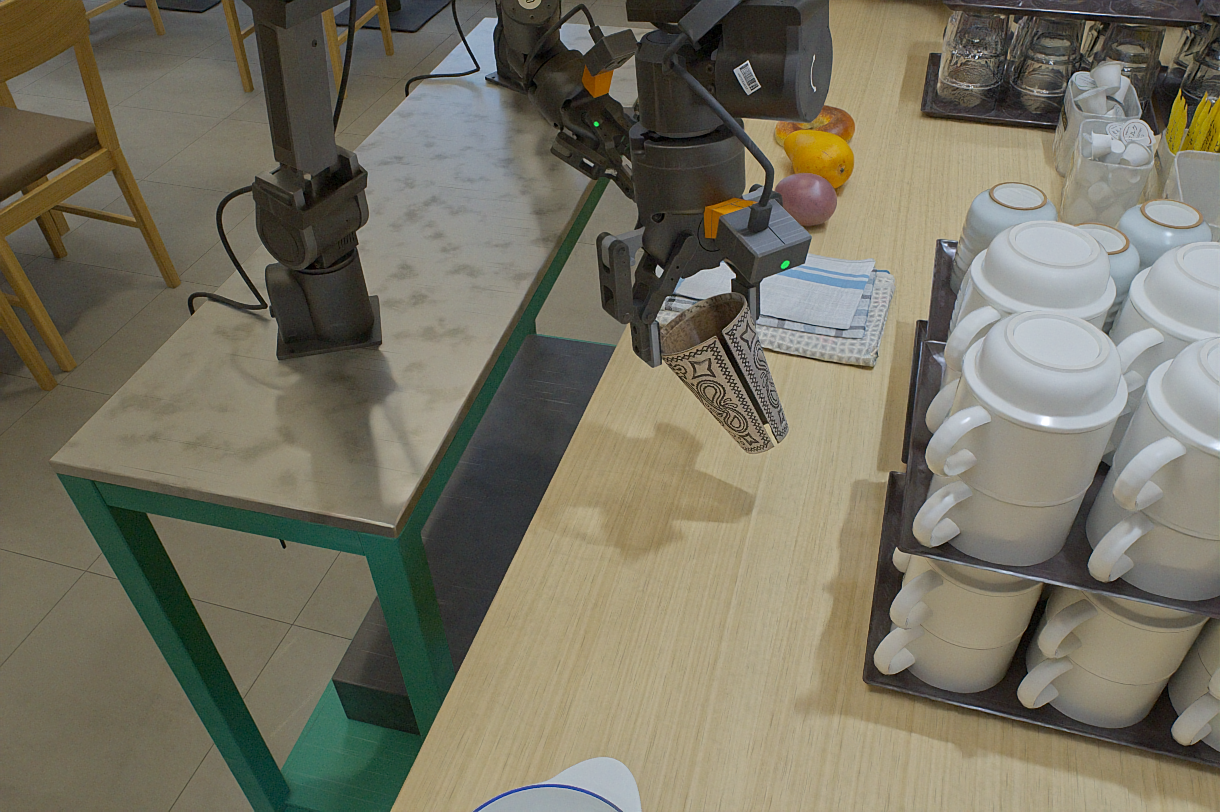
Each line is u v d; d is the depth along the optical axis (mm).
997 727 641
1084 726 634
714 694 665
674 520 785
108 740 1573
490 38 1529
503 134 1275
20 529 1925
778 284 991
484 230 1094
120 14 4132
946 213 1133
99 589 1807
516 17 971
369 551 794
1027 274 559
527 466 1569
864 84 1409
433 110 1335
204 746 1561
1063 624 577
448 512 1497
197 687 1053
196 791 1504
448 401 874
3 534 1916
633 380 919
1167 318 553
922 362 688
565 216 1113
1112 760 622
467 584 1391
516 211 1124
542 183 1173
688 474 824
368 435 843
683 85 581
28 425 2159
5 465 2064
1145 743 623
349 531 786
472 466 1572
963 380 528
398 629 864
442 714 659
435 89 1388
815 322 941
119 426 860
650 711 656
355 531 785
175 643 996
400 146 1256
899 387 902
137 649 1704
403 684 1271
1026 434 499
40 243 2742
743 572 744
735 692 666
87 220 2832
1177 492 501
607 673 680
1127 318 580
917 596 595
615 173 1015
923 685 661
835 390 901
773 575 741
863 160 1235
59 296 2539
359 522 771
